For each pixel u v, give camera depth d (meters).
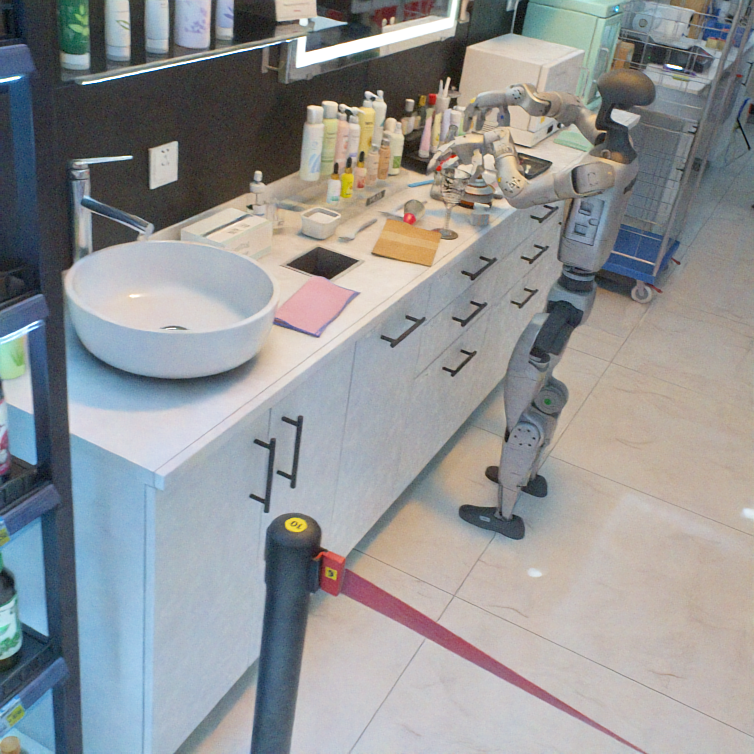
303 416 1.842
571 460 3.099
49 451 1.276
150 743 1.738
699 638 2.463
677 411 3.472
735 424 3.447
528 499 2.882
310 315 1.907
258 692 1.359
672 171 4.590
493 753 2.067
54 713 1.567
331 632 2.306
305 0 1.948
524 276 3.076
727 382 3.724
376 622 2.355
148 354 1.543
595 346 3.842
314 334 1.838
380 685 2.186
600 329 3.987
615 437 3.259
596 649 2.378
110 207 1.671
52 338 1.194
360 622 2.348
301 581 1.225
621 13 3.622
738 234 5.277
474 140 2.380
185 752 1.968
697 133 3.808
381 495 2.494
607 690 2.267
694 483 3.080
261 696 1.354
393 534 2.655
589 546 2.727
